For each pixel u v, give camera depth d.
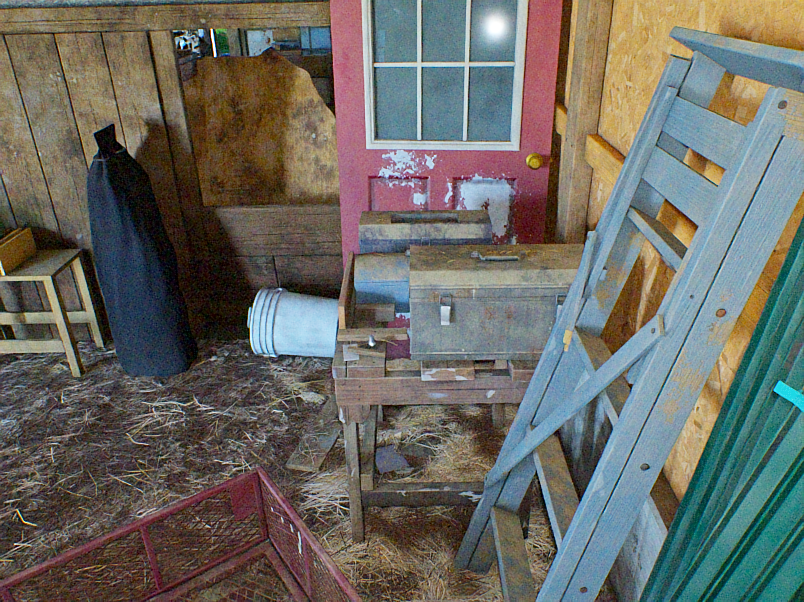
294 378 2.847
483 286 1.574
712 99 1.288
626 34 1.781
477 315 1.613
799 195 0.903
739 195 0.900
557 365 1.519
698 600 0.773
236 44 7.589
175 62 2.585
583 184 2.133
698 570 0.786
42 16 2.502
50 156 2.747
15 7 2.501
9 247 2.717
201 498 1.481
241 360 3.011
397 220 2.189
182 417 2.634
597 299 1.421
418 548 1.988
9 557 2.008
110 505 2.201
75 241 2.930
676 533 0.998
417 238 2.085
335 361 1.685
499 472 1.620
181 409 2.675
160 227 2.696
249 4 2.482
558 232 2.313
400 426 2.514
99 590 1.895
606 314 1.440
